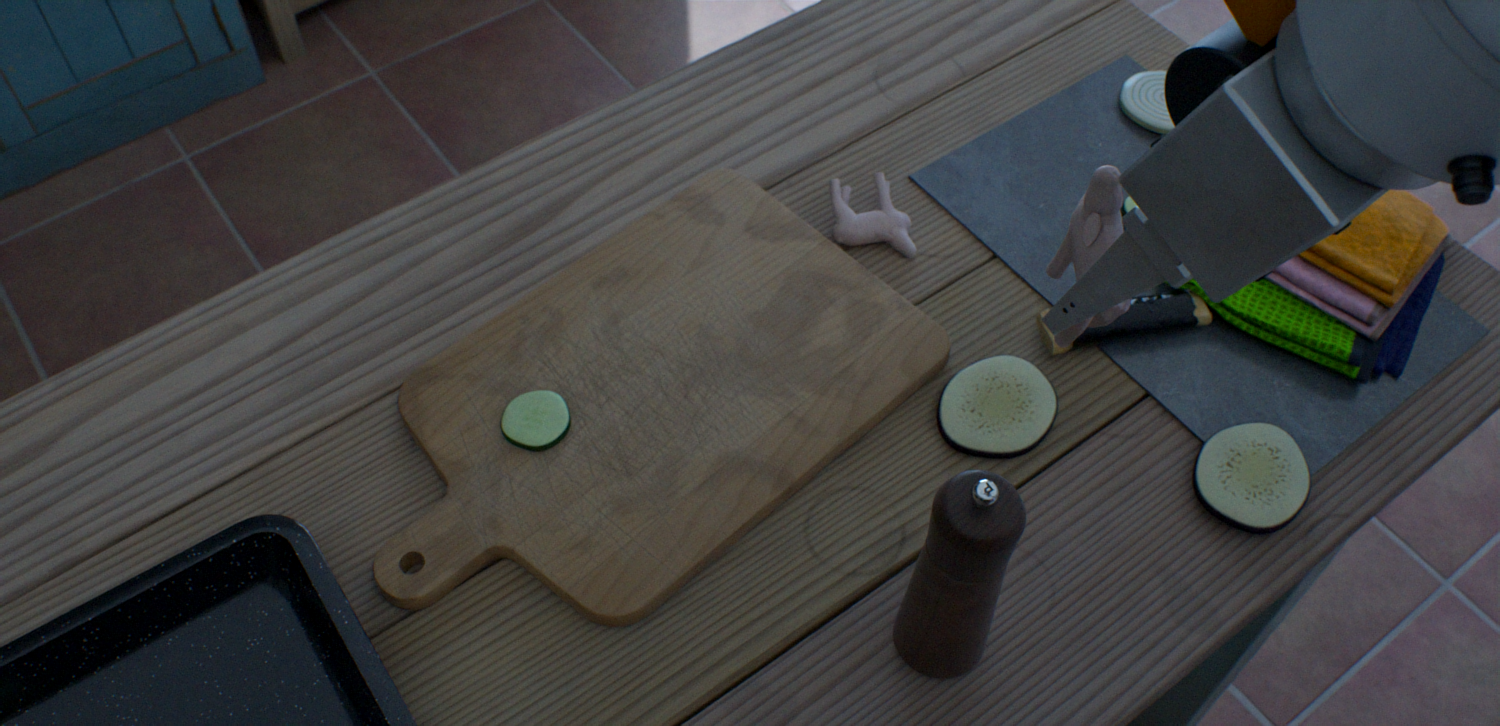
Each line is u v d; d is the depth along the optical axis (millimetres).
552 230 974
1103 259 475
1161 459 861
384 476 848
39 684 741
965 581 676
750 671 774
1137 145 1028
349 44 2387
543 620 790
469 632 784
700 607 795
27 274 2060
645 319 902
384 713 708
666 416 855
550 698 761
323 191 2168
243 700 756
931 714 757
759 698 762
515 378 872
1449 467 1865
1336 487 849
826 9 1126
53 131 2126
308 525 826
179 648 774
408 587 782
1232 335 917
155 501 836
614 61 2361
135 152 2221
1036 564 815
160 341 911
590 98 2303
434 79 2330
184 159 2213
